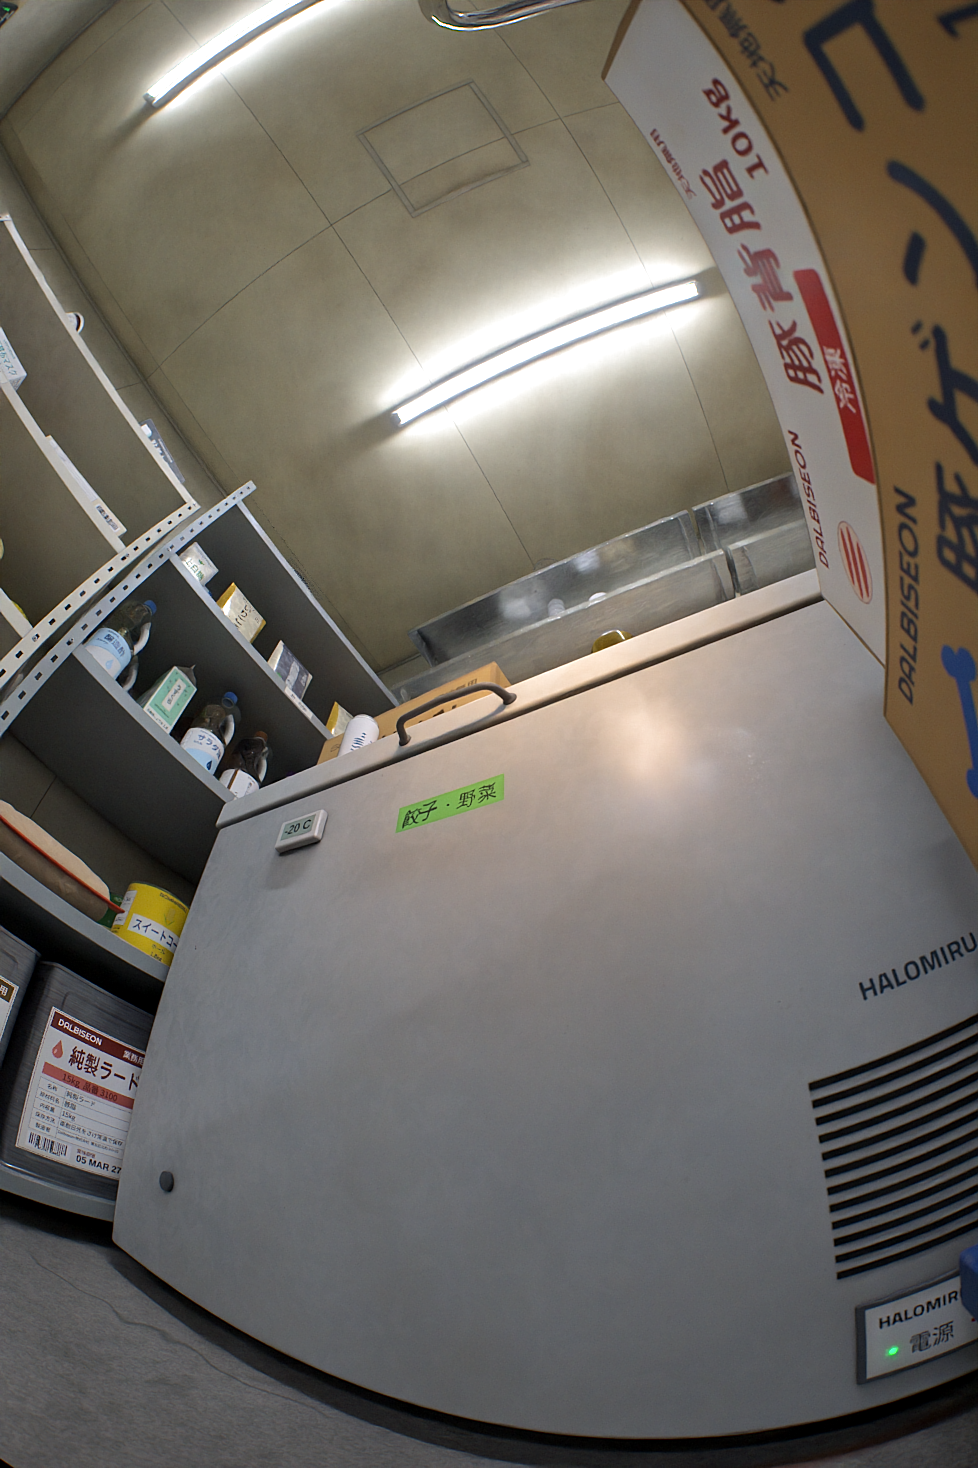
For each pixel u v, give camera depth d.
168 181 0.906
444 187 1.123
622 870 0.435
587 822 0.490
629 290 1.392
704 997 0.322
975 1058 0.184
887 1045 0.229
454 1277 0.221
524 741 0.618
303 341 1.488
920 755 0.256
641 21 0.076
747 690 0.506
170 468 1.098
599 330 1.485
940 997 0.228
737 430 1.729
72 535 0.794
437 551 2.111
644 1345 0.142
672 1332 0.144
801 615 0.538
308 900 0.594
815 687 0.462
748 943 0.335
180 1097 0.434
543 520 2.023
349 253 1.274
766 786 0.420
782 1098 0.242
